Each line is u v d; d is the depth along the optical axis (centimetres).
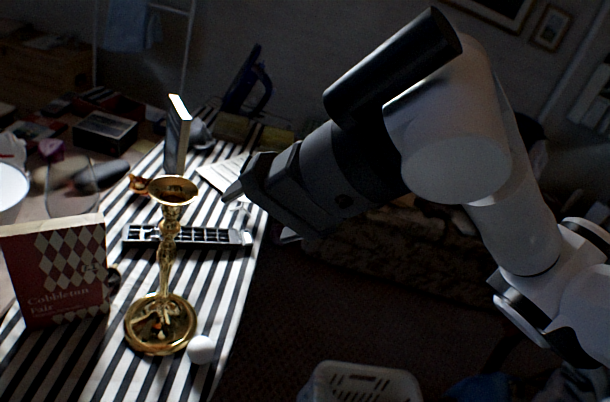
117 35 203.5
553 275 32.4
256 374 131.9
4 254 37.9
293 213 34.9
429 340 172.1
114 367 48.0
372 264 191.8
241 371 131.0
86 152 95.0
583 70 202.3
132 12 196.6
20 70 199.9
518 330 108.7
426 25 19.1
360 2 205.7
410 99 22.8
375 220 173.4
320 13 211.4
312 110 245.3
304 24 215.8
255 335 145.7
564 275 31.8
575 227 33.4
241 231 77.8
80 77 220.1
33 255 40.4
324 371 119.3
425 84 22.3
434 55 19.6
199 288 64.3
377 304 182.0
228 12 215.9
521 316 32.5
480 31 206.3
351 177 26.3
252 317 152.5
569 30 197.9
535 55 209.1
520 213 27.1
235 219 83.2
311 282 180.4
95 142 94.8
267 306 159.8
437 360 163.1
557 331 29.7
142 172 86.6
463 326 187.3
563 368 105.0
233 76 237.9
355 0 205.3
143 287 60.6
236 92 131.6
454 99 20.0
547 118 222.0
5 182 62.9
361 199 27.6
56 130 96.5
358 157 25.2
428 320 183.5
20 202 61.5
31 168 82.6
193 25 222.0
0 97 211.3
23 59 195.8
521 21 198.7
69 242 42.5
